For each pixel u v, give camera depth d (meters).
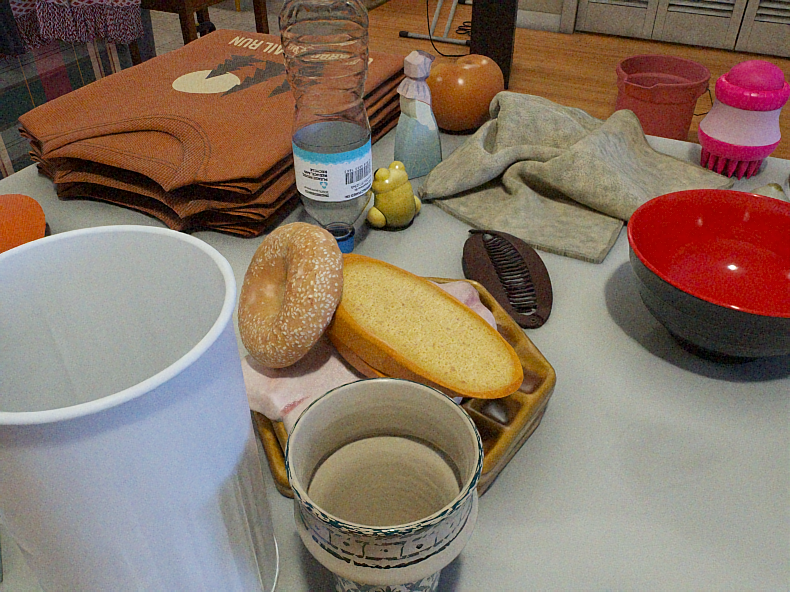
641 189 0.633
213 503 0.268
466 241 0.573
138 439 0.227
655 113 2.295
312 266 0.370
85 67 1.893
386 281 0.401
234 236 0.611
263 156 0.599
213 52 0.828
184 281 0.298
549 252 0.586
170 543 0.260
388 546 0.256
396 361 0.356
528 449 0.417
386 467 0.329
